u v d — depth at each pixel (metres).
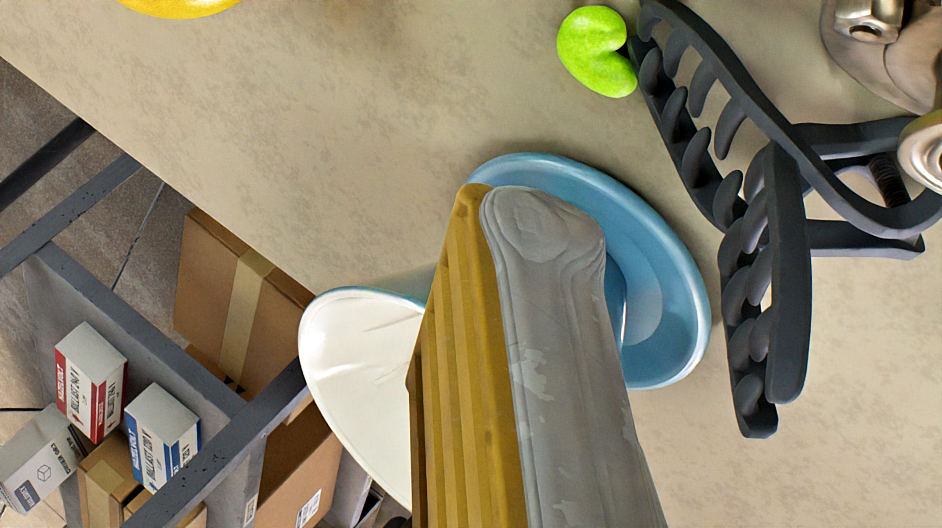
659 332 0.391
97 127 0.607
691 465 0.429
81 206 1.618
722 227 0.300
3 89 2.515
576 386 0.085
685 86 0.337
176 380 1.472
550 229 0.100
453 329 0.101
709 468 0.422
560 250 0.098
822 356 0.354
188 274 1.874
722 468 0.417
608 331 0.093
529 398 0.083
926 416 0.336
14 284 3.162
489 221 0.101
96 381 1.520
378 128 0.448
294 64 0.462
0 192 1.022
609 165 0.376
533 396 0.083
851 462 0.369
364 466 0.408
